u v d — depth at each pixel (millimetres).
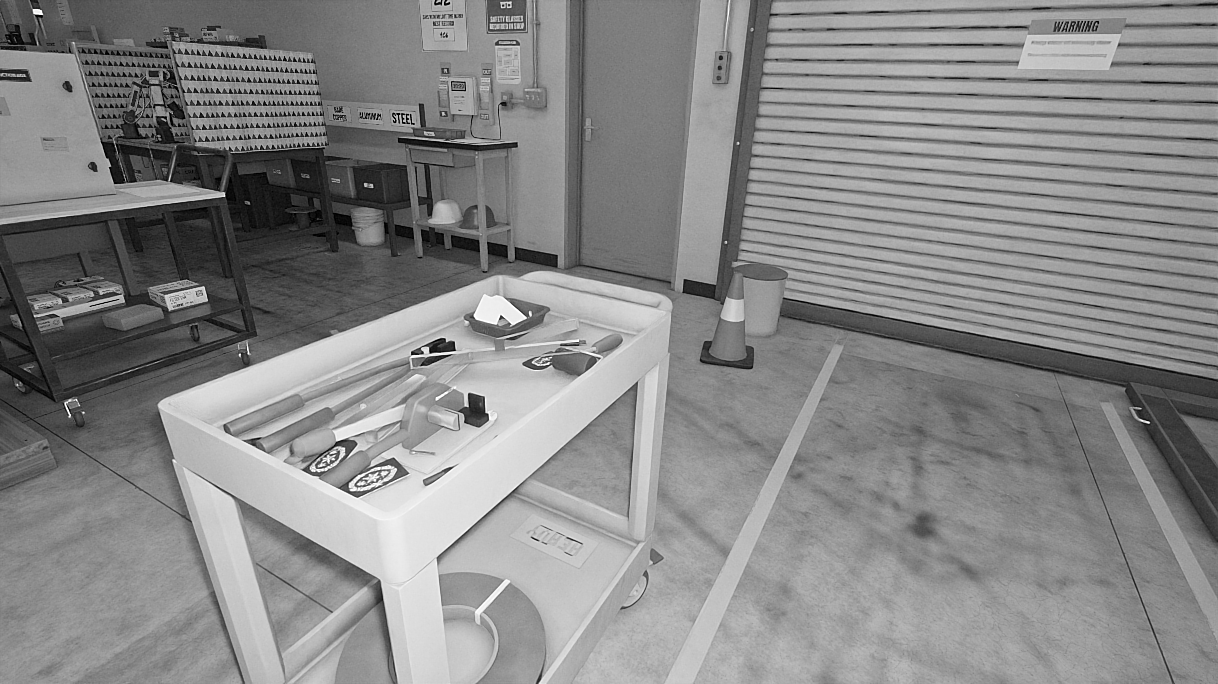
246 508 1817
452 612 1230
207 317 2504
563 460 2115
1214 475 2062
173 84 3865
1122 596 1619
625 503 1907
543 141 4096
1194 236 2567
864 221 3209
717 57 3280
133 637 1387
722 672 1360
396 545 607
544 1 3735
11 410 2287
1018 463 2207
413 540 622
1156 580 1679
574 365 1021
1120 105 2539
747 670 1367
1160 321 2725
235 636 952
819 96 3100
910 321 3265
